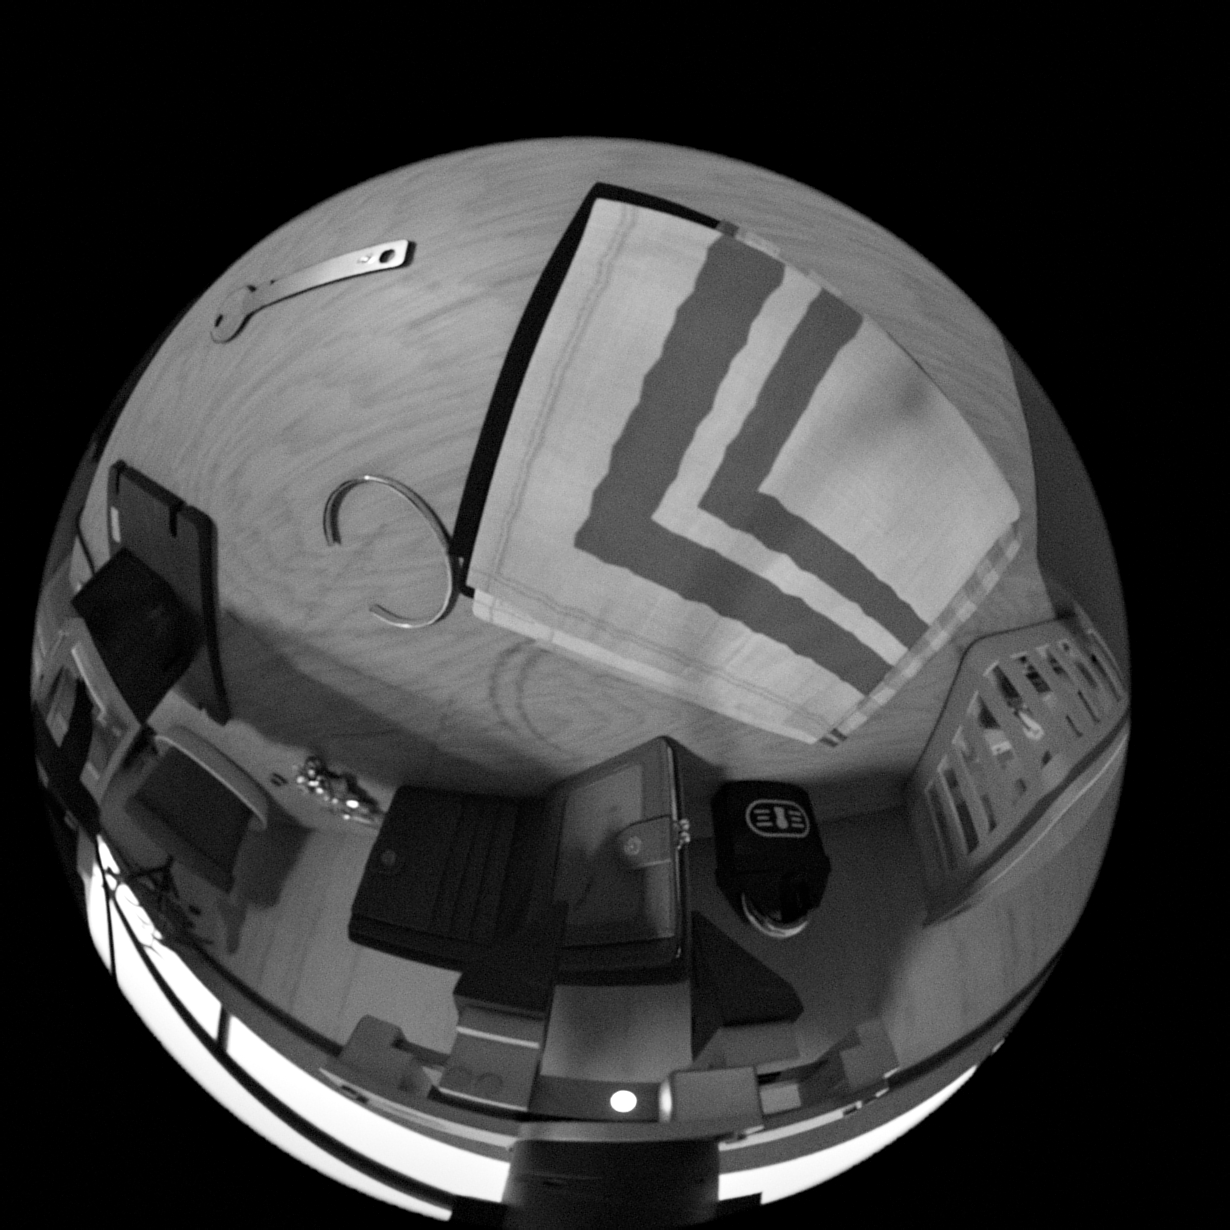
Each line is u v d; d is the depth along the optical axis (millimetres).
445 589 138
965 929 142
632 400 81
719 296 58
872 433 73
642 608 122
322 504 114
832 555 101
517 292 69
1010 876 127
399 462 105
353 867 315
